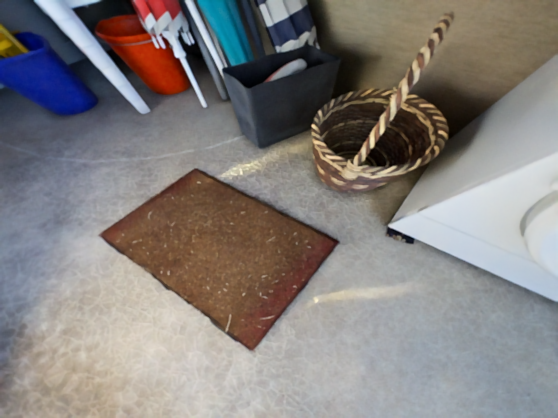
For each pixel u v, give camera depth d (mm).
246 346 448
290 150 757
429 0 505
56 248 570
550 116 277
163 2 565
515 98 442
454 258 546
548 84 354
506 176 267
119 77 729
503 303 489
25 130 829
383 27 598
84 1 573
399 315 478
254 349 447
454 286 510
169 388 415
